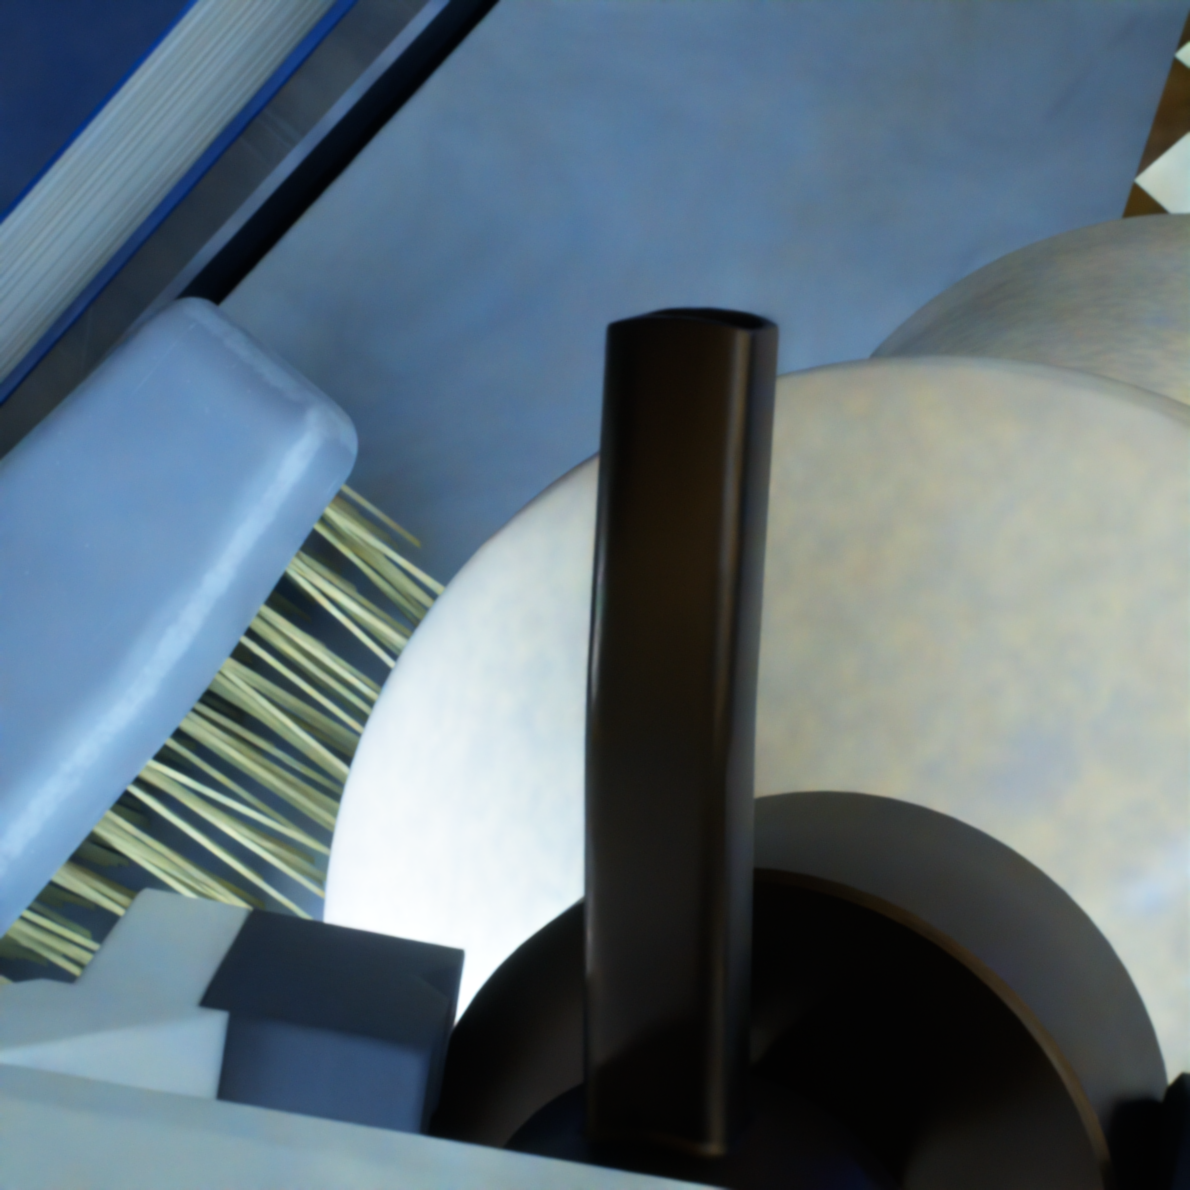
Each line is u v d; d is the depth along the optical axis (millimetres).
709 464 109
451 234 407
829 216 394
